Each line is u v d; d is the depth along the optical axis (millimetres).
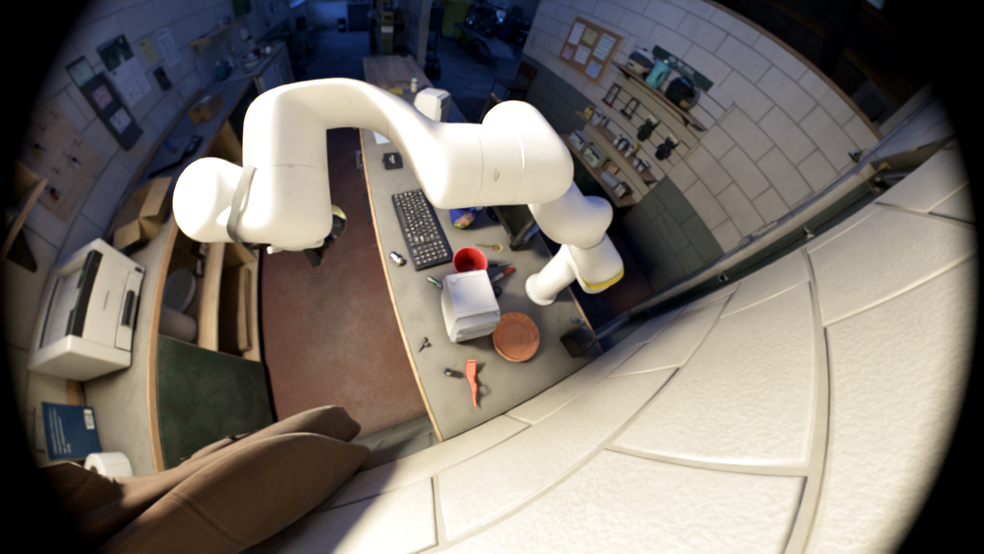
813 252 271
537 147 202
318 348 1298
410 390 1349
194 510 68
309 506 216
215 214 115
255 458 172
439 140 167
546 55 2543
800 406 88
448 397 598
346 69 3144
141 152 504
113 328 249
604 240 446
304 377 1191
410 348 633
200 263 820
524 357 684
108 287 248
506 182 204
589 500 154
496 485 247
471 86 3619
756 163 1099
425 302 706
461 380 628
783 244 790
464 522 185
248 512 119
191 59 703
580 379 610
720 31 865
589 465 210
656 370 381
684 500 99
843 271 145
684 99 1267
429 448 525
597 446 243
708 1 784
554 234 321
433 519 205
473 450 412
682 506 96
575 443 277
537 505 178
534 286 785
